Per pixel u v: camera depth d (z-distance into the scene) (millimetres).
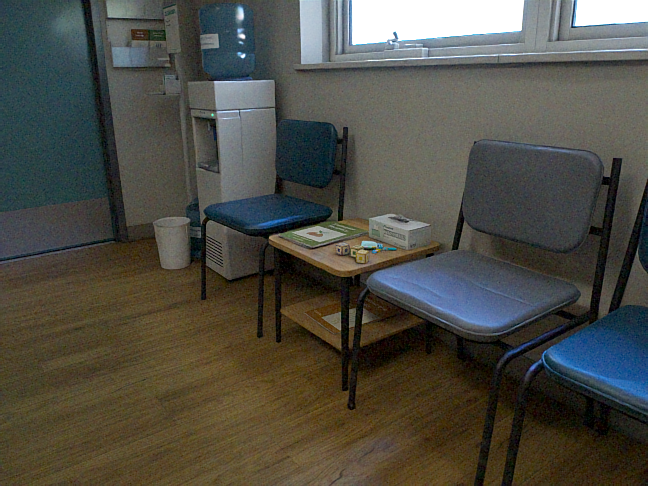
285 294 2509
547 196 1401
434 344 2021
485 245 1777
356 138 2217
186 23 3247
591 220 1326
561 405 1631
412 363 1891
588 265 1493
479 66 1659
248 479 1354
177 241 2813
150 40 3094
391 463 1402
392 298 1377
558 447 1447
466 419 1576
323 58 2496
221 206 2295
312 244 1803
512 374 1776
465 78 1711
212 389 1752
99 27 2958
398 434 1516
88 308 2387
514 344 1758
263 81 2499
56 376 1838
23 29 2819
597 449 1434
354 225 2066
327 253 1746
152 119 3267
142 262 2978
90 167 3198
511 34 1770
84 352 2000
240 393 1727
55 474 1375
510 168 1489
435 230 1951
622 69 1316
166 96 3283
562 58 1412
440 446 1463
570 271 1542
